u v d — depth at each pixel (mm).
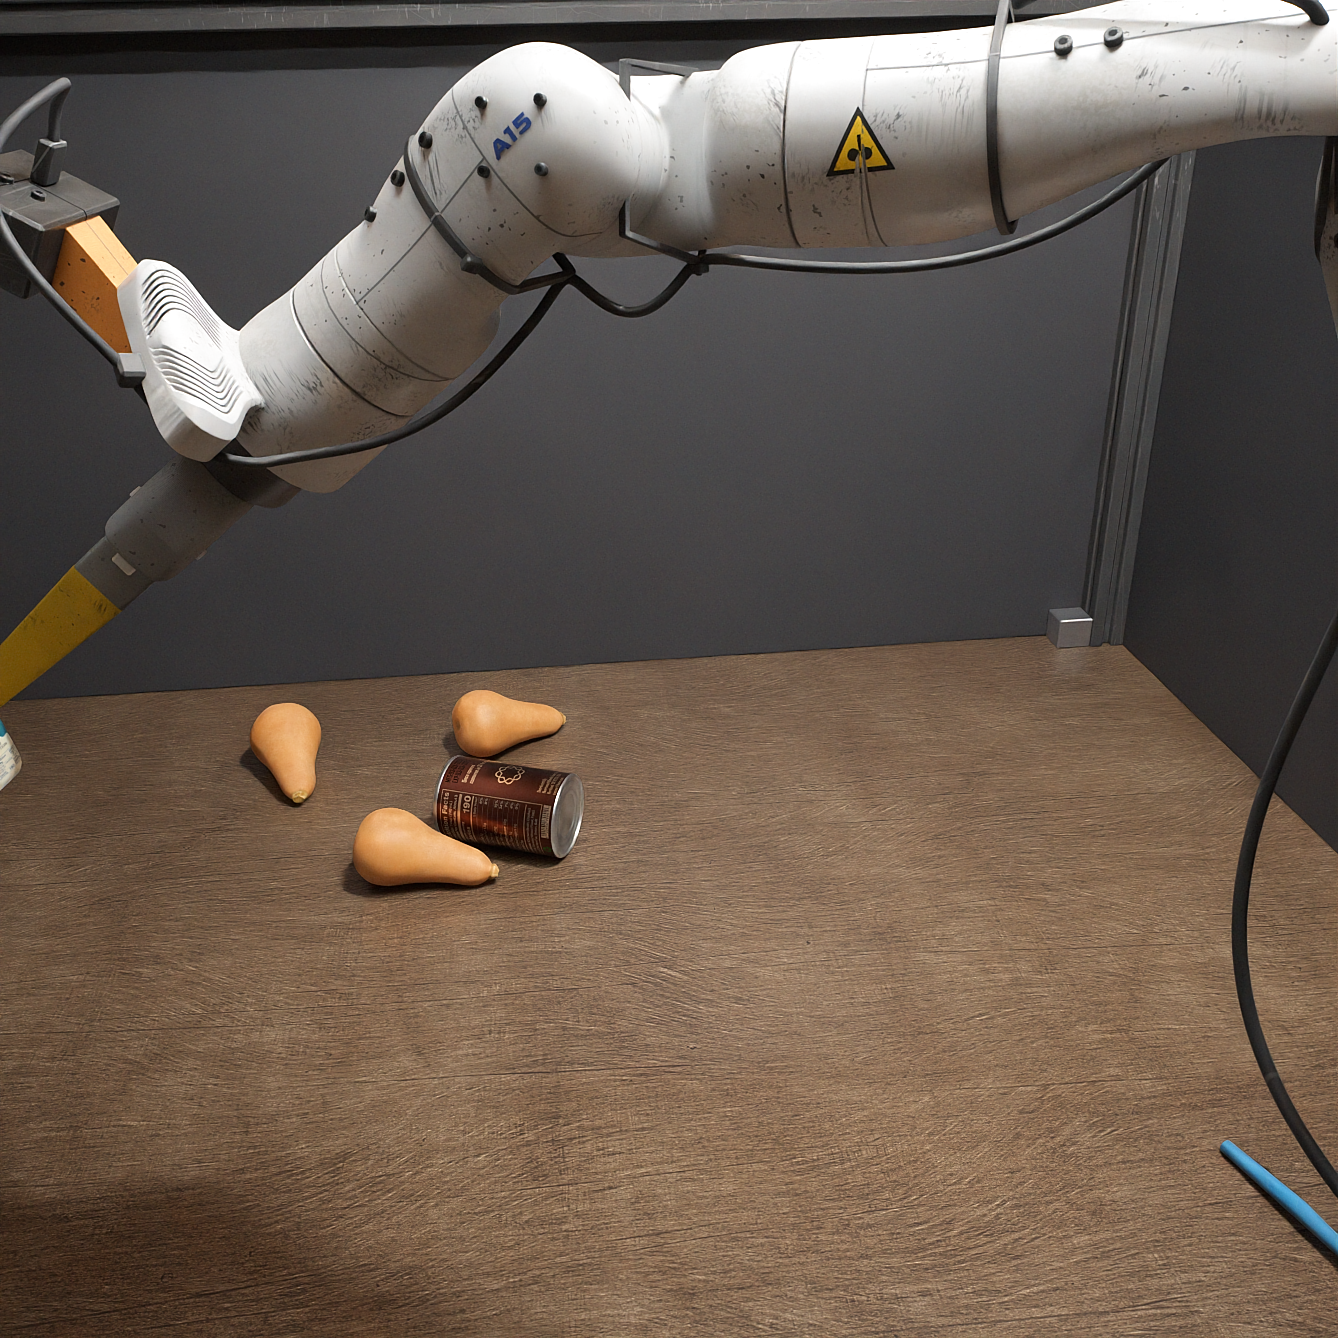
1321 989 960
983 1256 755
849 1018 941
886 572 1481
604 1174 815
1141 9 403
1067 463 1447
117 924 1060
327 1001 969
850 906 1063
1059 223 501
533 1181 811
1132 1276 741
